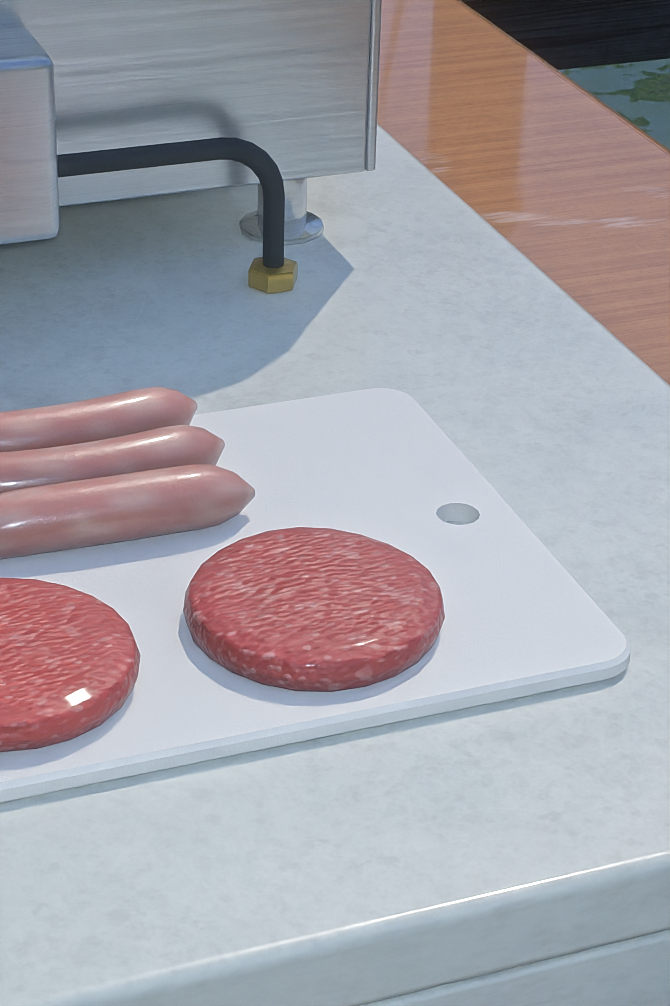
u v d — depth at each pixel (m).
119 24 1.104
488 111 1.565
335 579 0.867
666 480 0.998
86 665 0.811
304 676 0.822
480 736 0.822
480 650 0.856
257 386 1.068
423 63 1.653
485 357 1.103
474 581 0.900
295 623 0.840
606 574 0.925
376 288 1.173
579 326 1.138
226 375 1.078
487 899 0.742
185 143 1.114
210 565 0.877
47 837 0.763
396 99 1.582
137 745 0.796
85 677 0.804
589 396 1.069
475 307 1.155
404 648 0.834
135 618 0.869
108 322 1.127
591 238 1.369
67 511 0.898
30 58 1.042
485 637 0.864
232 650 0.830
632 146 1.512
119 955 0.712
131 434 0.949
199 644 0.847
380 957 0.732
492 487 0.969
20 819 0.771
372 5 1.151
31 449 0.955
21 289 1.159
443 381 1.079
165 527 0.915
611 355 1.109
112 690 0.803
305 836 0.767
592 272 1.323
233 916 0.730
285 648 0.826
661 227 1.387
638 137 1.527
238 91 1.145
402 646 0.833
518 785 0.796
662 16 5.234
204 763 0.803
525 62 1.662
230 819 0.775
